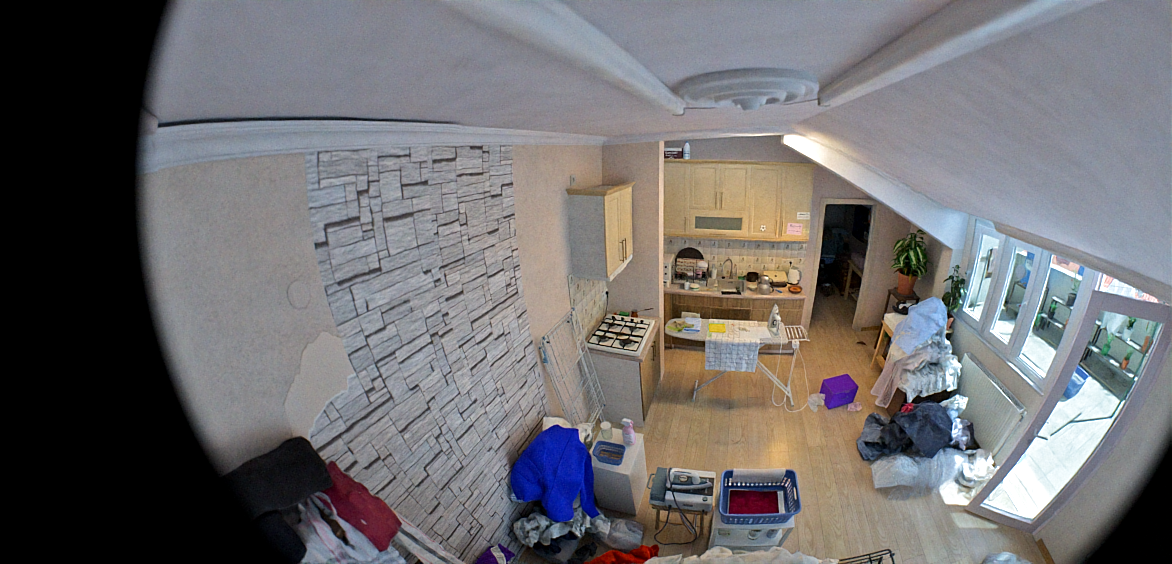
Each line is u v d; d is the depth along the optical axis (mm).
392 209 780
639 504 1538
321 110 401
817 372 3210
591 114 1308
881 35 437
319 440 249
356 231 623
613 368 2406
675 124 2088
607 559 926
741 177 3726
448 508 618
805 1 347
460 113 866
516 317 1643
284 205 357
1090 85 204
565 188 2302
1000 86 444
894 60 467
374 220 700
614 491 1425
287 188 369
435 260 978
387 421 558
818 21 410
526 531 900
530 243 1844
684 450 2182
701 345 3767
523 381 1614
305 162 430
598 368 2431
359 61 288
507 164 1606
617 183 2985
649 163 2917
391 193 777
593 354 2418
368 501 211
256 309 208
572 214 2354
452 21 292
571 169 2387
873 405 2460
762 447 2174
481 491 864
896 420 1804
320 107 381
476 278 1335
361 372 530
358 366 526
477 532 684
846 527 1154
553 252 2127
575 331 2309
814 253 4000
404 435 605
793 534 1211
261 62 123
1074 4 134
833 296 5261
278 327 269
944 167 1305
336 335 476
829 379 2766
